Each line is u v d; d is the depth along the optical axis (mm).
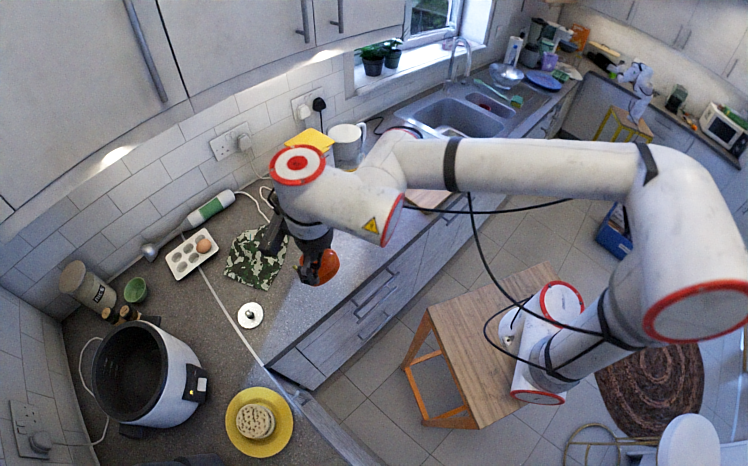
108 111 350
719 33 1290
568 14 2463
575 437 1185
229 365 650
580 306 546
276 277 827
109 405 404
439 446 1214
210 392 597
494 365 663
